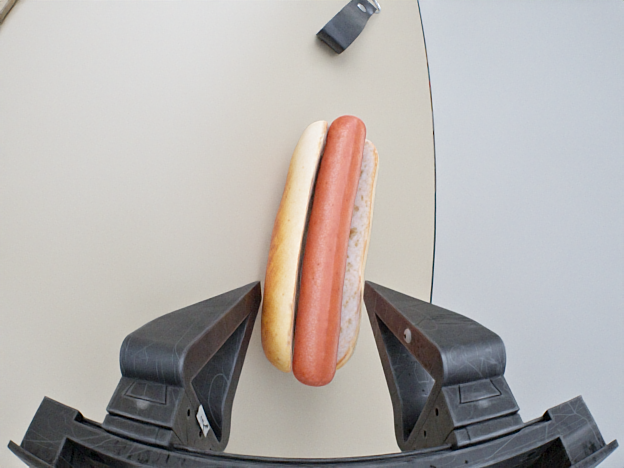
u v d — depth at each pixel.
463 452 0.050
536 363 0.141
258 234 0.156
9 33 0.077
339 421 0.173
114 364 0.113
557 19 0.134
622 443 0.068
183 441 0.060
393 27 0.235
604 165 0.119
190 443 0.064
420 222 0.222
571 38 0.128
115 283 0.118
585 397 0.105
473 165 0.207
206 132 0.145
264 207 0.159
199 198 0.142
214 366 0.105
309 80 0.180
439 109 0.240
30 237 0.096
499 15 0.182
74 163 0.110
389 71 0.222
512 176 0.178
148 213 0.128
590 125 0.126
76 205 0.110
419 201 0.224
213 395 0.096
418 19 0.262
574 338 0.124
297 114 0.174
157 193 0.131
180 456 0.050
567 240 0.139
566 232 0.141
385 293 0.120
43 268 0.099
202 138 0.144
